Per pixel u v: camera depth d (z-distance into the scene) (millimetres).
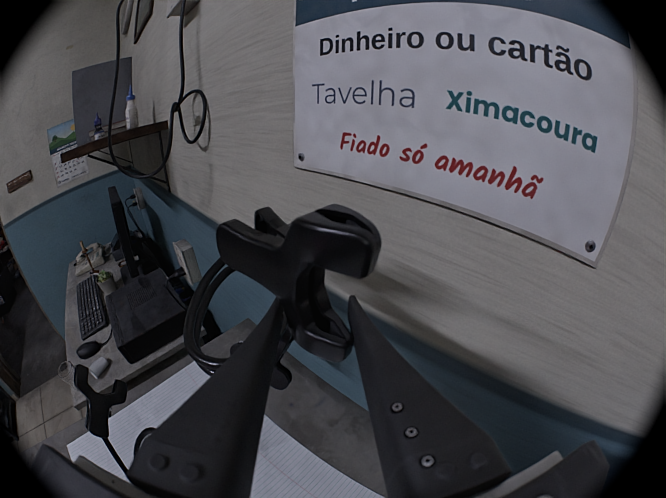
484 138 118
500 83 96
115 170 1107
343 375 341
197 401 51
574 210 93
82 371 159
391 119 152
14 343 915
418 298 201
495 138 113
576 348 111
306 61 172
